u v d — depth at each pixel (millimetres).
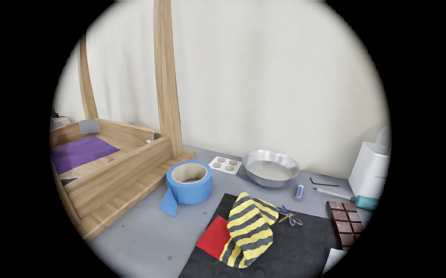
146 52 559
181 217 281
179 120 441
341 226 238
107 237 225
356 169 344
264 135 481
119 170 298
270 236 223
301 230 249
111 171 281
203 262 202
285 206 309
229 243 221
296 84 395
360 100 340
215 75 480
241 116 491
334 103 370
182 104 571
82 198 230
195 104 548
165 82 372
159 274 183
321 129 405
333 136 397
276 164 444
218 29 426
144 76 603
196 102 543
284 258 205
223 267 196
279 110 437
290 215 275
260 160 465
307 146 437
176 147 449
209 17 423
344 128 378
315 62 357
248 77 441
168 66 366
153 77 585
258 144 500
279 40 374
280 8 344
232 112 499
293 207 305
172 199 297
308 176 407
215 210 300
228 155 517
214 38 440
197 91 526
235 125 511
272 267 193
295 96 406
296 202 318
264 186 370
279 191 353
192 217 282
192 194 302
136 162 336
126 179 317
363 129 357
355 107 350
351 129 371
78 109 974
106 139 578
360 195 286
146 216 278
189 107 563
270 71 411
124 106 722
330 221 261
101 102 803
